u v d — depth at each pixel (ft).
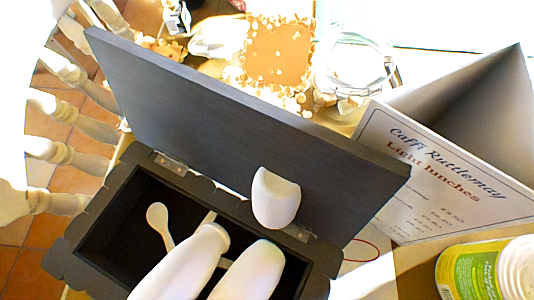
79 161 1.502
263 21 1.184
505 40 1.441
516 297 0.700
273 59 1.204
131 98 0.823
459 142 0.752
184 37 1.504
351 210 0.692
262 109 0.595
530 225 1.080
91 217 0.934
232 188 0.939
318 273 0.852
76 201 1.352
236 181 0.885
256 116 0.607
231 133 0.702
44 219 3.578
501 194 0.501
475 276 0.804
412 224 0.843
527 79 0.548
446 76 0.582
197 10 1.584
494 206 0.538
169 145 0.933
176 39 1.500
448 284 0.931
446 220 0.695
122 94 0.832
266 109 0.595
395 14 1.530
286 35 1.158
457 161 0.510
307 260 0.868
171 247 1.007
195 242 0.870
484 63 0.607
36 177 3.810
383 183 0.567
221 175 0.907
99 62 0.762
